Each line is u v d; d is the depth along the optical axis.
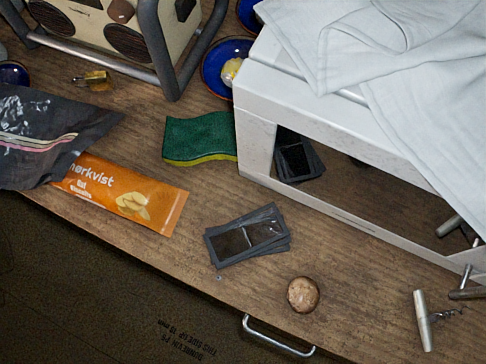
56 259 1.422
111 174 0.544
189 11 0.569
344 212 0.530
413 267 0.566
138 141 0.627
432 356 0.529
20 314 1.365
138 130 0.633
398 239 0.528
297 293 0.527
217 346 1.333
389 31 0.334
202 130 0.604
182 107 0.642
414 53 0.327
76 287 1.393
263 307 0.555
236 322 1.355
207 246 0.571
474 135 0.332
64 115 0.635
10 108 0.603
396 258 0.570
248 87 0.351
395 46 0.329
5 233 1.451
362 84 0.345
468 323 0.540
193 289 1.389
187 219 0.592
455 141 0.331
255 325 1.351
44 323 1.357
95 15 0.542
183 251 0.579
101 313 1.367
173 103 0.645
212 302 1.392
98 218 0.594
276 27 0.364
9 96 0.602
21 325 1.354
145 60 0.607
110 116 0.617
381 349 0.535
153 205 0.539
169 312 1.367
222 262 0.564
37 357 1.322
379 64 0.328
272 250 0.574
